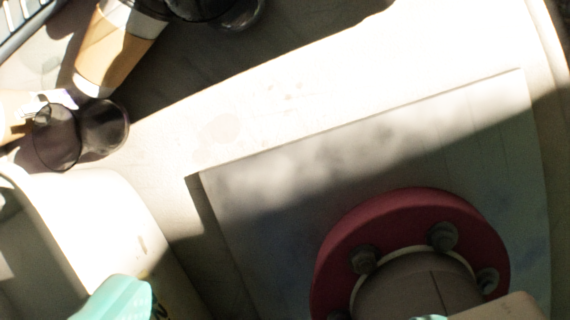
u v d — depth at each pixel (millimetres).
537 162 276
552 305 306
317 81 313
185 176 349
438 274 221
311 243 325
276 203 324
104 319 71
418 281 218
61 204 244
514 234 290
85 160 368
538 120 282
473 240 254
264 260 335
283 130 326
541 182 278
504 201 287
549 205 292
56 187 255
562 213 290
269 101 323
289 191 320
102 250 258
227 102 330
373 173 304
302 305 338
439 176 295
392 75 301
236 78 325
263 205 326
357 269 264
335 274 277
